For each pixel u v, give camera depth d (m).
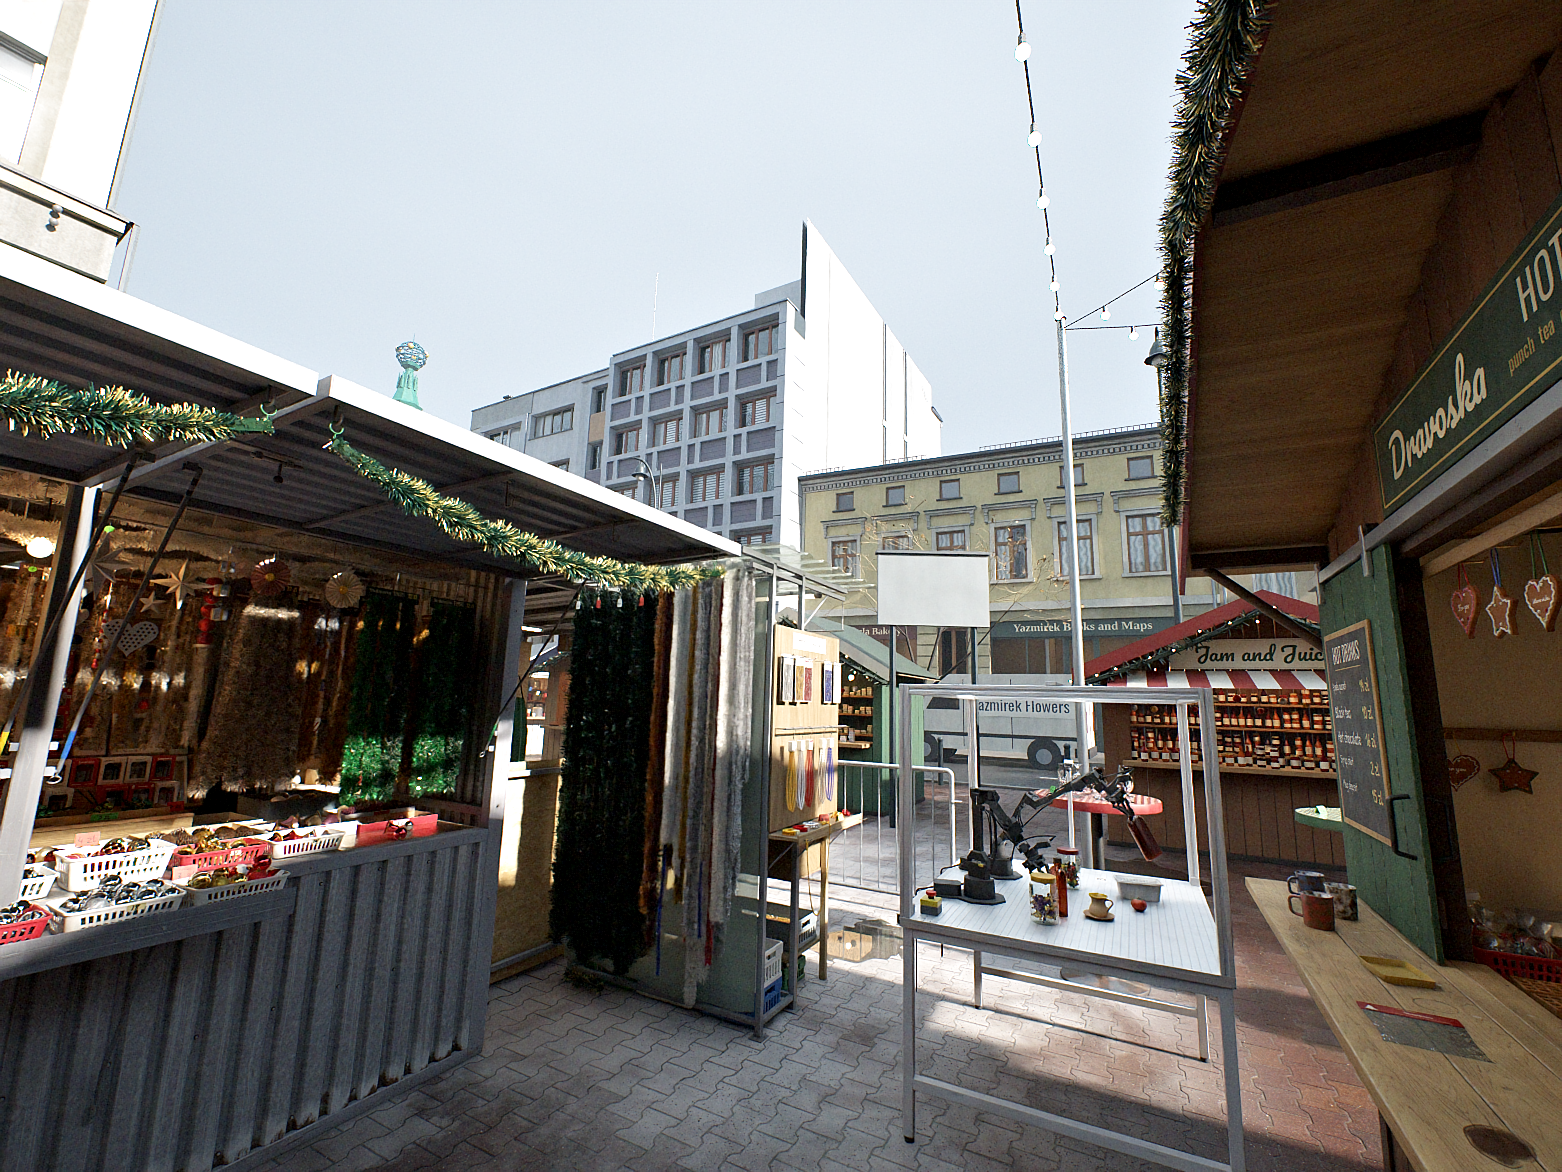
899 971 3.914
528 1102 2.541
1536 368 1.138
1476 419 1.347
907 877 2.518
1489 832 2.227
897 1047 3.039
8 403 0.953
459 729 2.999
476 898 2.908
